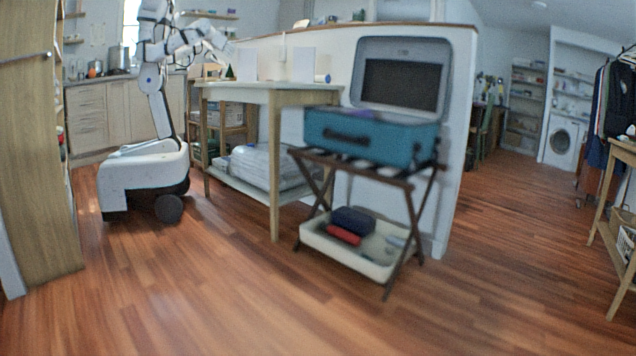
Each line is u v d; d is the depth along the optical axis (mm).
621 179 1849
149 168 1416
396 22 1307
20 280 723
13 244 713
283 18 4673
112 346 717
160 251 1300
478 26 4484
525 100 4758
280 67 1930
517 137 4826
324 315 1036
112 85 2530
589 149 1996
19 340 537
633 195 1501
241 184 1682
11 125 647
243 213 1796
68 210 944
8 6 477
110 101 2562
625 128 1391
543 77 4376
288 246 1480
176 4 3272
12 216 703
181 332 863
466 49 1117
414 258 1428
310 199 1973
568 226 1804
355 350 882
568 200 2410
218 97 1611
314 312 1048
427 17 5364
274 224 1470
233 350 836
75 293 878
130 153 1485
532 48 4388
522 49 4542
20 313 643
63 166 1167
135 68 3118
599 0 1876
